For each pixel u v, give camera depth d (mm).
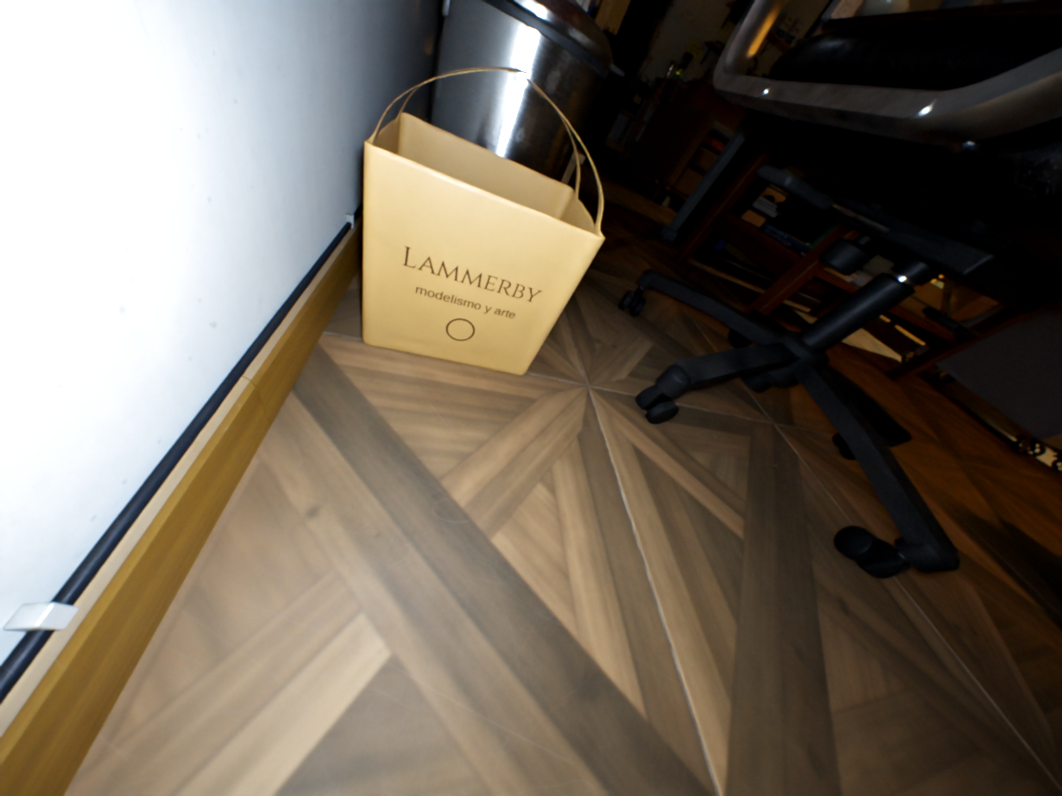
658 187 2375
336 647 199
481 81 387
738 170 1380
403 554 246
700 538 368
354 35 313
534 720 210
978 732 333
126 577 148
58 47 96
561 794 192
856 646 348
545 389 444
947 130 223
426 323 355
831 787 248
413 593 232
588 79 404
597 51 380
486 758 191
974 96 204
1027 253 283
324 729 176
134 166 125
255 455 254
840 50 348
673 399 558
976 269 335
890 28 311
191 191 155
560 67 376
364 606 217
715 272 1483
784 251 956
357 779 169
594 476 371
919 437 948
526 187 402
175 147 141
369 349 373
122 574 146
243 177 191
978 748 320
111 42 109
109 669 149
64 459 121
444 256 296
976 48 247
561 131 436
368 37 352
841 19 849
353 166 389
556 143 446
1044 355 1320
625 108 3396
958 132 221
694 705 251
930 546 364
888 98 249
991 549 629
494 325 366
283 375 278
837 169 379
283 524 230
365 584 225
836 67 348
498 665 222
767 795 230
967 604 476
